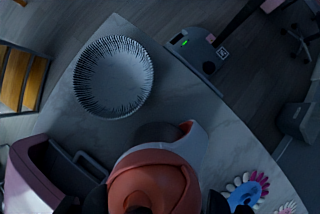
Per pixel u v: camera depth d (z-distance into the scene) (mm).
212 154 218
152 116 216
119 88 209
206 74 792
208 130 215
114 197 90
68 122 222
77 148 225
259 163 217
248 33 905
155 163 92
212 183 222
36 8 932
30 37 961
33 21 946
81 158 226
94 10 929
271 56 911
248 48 916
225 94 954
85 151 225
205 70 775
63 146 226
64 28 948
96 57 193
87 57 180
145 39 207
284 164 798
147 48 208
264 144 972
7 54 528
